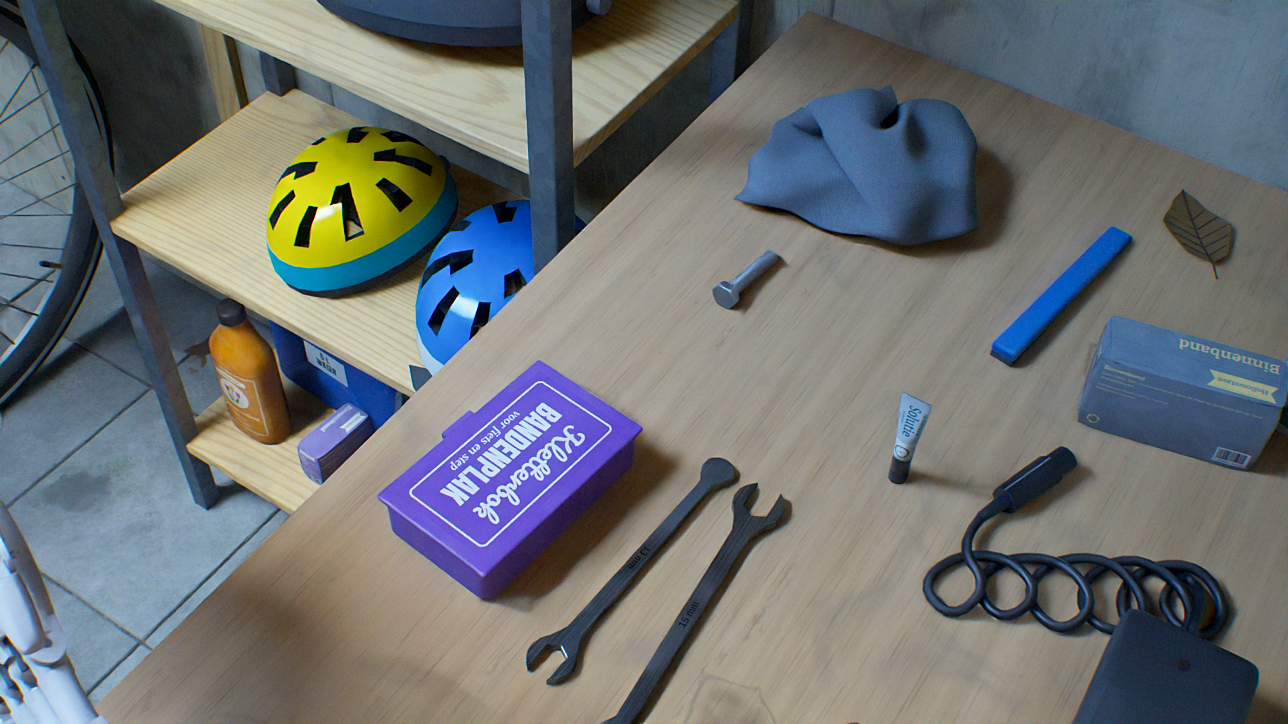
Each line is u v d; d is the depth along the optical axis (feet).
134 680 2.447
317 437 5.668
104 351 6.824
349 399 5.805
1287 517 2.736
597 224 3.256
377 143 4.708
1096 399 2.811
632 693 2.429
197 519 6.173
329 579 2.594
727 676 2.477
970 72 3.680
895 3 3.694
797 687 2.465
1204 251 3.229
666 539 2.655
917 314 3.083
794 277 3.153
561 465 2.639
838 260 3.193
